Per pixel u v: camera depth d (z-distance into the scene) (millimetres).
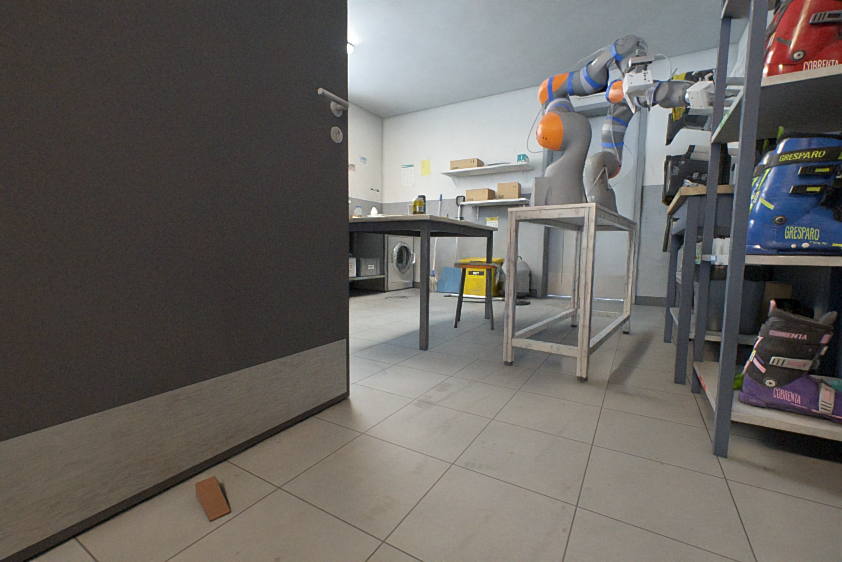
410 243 5224
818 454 1022
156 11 763
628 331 2485
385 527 734
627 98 1615
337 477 892
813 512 792
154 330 793
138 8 736
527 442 1067
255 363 1014
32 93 615
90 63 677
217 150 890
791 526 750
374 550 677
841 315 1300
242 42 930
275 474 901
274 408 1077
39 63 620
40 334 639
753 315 1501
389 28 3210
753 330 1514
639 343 2250
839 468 956
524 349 2079
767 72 1042
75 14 655
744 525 751
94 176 691
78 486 695
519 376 1629
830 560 668
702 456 1005
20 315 617
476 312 3307
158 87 774
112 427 736
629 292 2467
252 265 989
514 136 4461
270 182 1024
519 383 1543
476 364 1794
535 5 2886
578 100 4074
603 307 3703
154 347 795
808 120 1136
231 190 926
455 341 2242
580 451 1022
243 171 952
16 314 613
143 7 743
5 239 597
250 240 980
